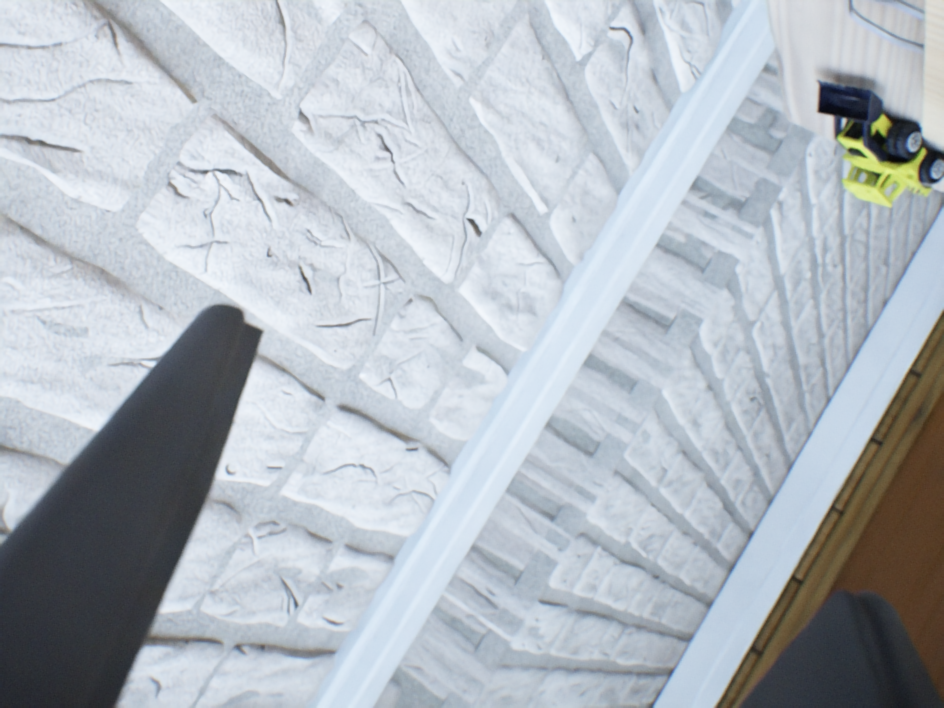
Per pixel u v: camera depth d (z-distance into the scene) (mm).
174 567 51
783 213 1252
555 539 1160
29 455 444
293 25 454
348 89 502
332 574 724
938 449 2228
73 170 391
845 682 68
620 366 1193
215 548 585
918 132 615
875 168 623
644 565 1510
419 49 536
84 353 444
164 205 439
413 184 582
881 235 1844
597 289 1164
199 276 479
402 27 517
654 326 1196
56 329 426
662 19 744
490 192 657
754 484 1932
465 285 686
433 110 570
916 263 2248
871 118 597
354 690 1112
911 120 615
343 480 671
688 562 1762
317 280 554
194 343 63
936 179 629
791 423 1958
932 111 546
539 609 1167
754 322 1385
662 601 1743
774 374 1625
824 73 624
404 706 1151
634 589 1515
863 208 1607
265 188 486
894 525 2210
